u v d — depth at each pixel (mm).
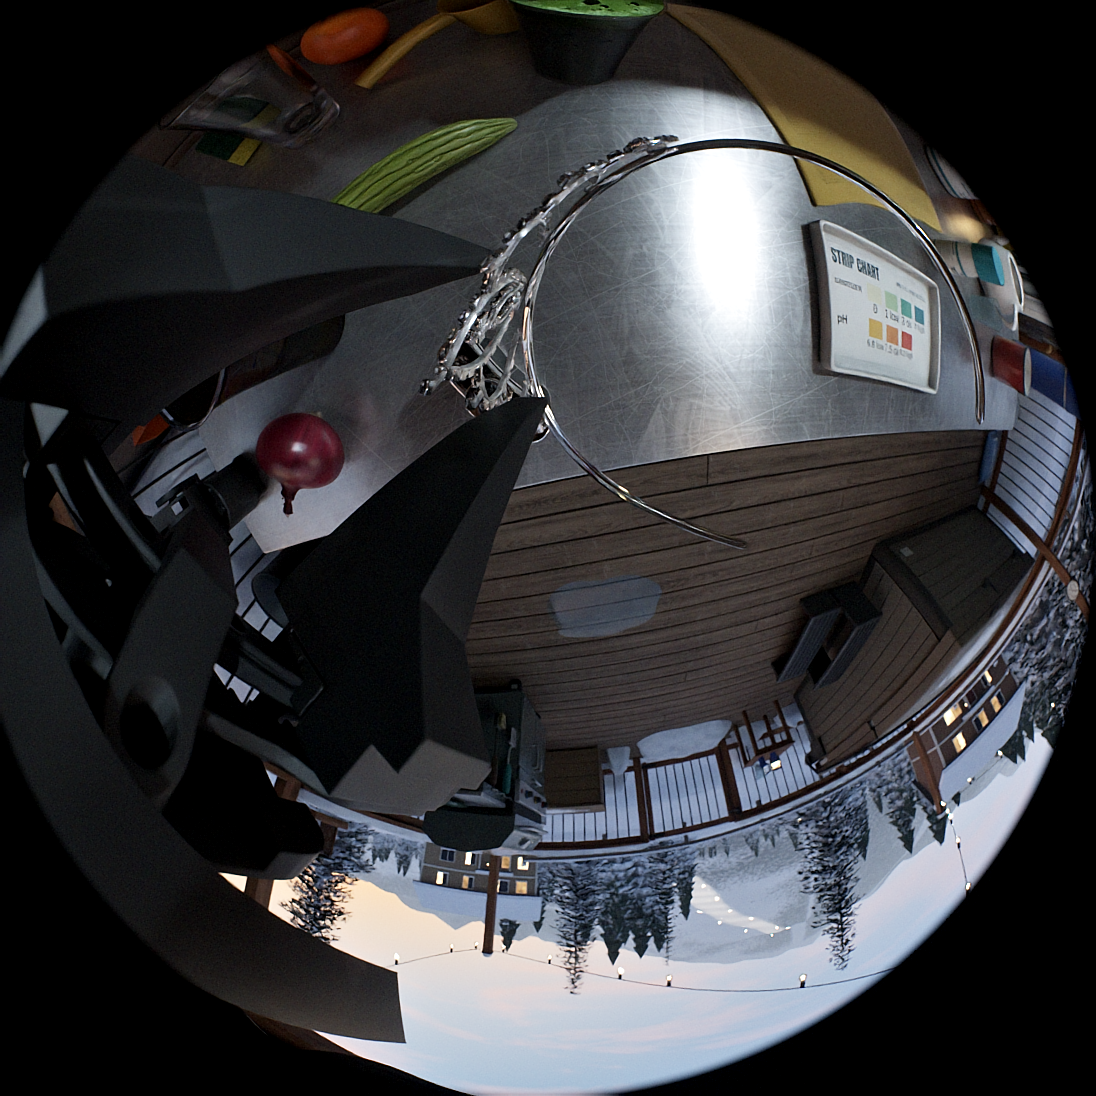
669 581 1507
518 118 92
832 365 166
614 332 196
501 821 1238
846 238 98
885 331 137
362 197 110
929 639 780
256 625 1318
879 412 190
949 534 982
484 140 97
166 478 828
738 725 2705
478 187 133
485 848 1116
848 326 150
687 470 1177
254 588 1030
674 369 208
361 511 69
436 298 185
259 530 310
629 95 66
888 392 175
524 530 1371
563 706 2268
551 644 1809
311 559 66
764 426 224
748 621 1683
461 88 65
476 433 71
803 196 91
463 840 1164
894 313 121
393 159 93
